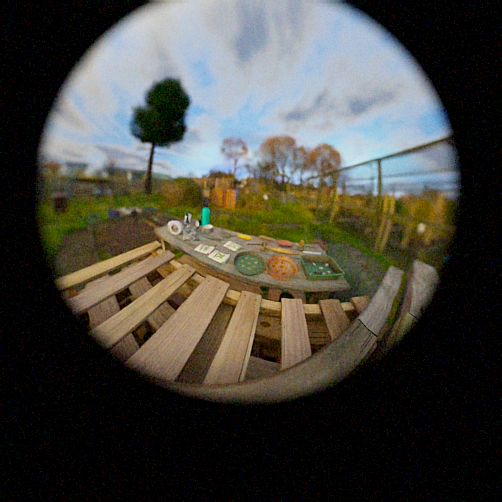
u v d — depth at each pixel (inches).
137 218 61.23
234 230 88.31
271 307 8.35
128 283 5.62
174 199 124.46
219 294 9.58
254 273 15.59
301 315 6.24
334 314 5.01
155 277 13.02
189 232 27.34
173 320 4.42
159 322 4.56
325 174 120.17
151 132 154.50
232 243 25.90
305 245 24.17
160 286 7.86
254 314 7.08
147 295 5.73
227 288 10.87
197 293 8.93
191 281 11.85
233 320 6.15
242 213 153.27
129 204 89.00
